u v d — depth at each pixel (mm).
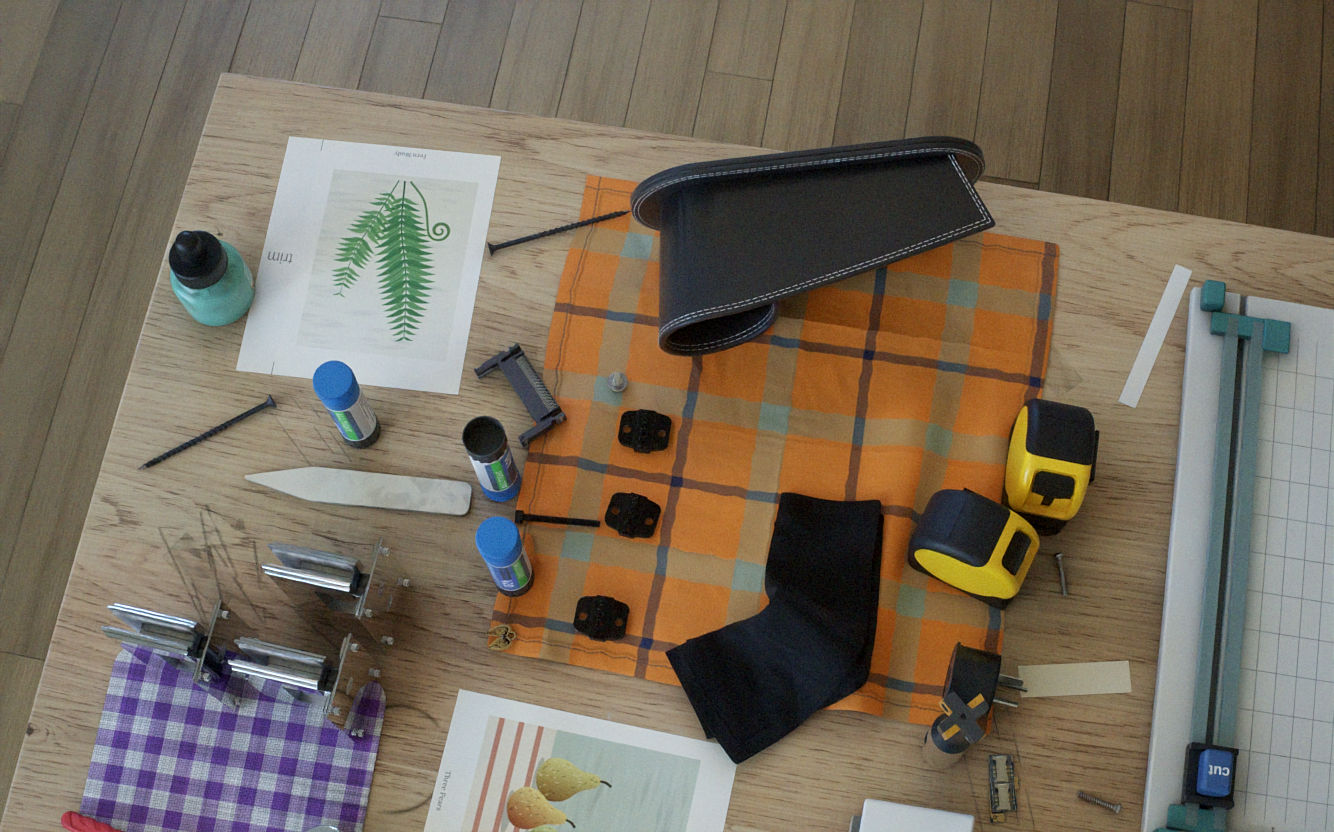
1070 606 1113
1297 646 1088
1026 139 2126
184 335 1191
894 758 1083
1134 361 1169
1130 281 1189
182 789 1084
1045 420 1079
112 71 2190
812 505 1135
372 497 1144
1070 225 1204
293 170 1232
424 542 1137
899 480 1130
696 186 1134
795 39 2181
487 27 2197
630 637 1112
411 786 1084
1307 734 1069
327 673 1041
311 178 1229
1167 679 1084
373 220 1217
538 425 1150
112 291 2085
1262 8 2185
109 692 1106
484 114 1244
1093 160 2115
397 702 1102
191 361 1184
